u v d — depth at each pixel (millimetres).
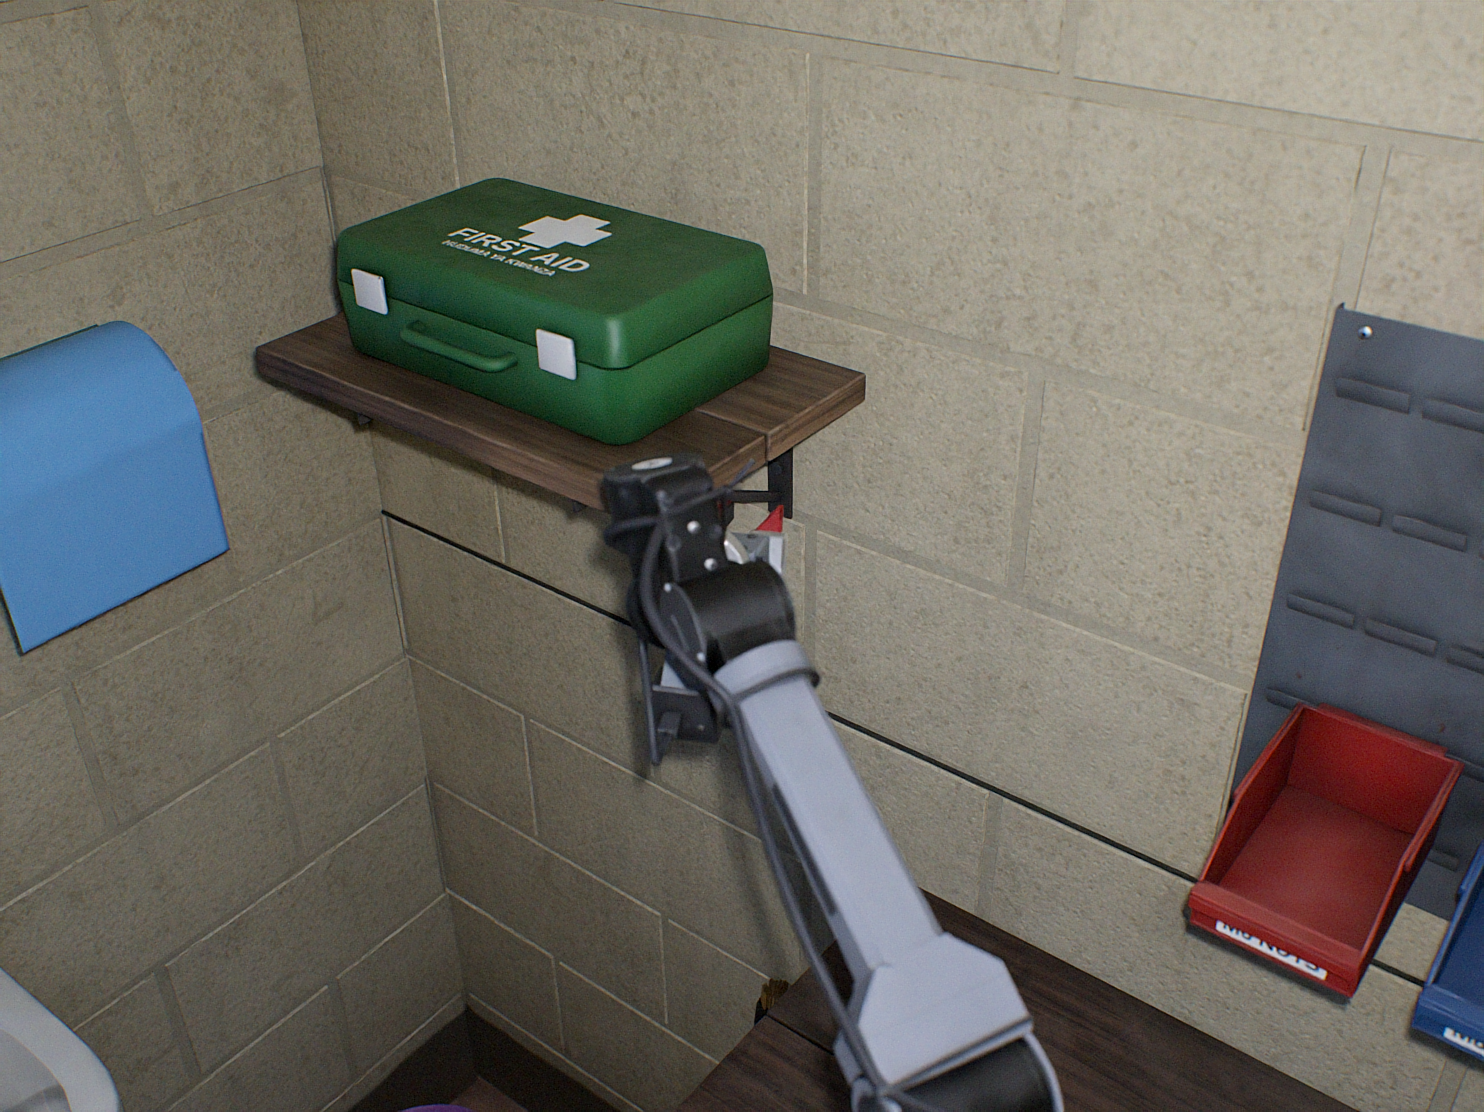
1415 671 959
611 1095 1979
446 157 1350
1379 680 978
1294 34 845
